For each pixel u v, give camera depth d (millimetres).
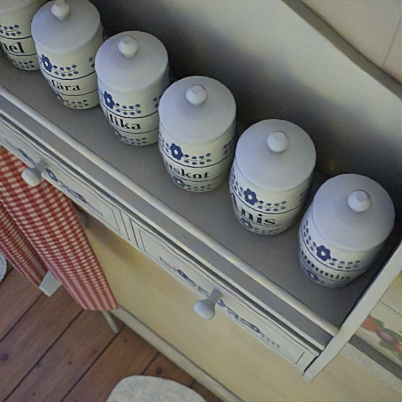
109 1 435
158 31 423
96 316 1837
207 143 362
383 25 294
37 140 462
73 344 1803
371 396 796
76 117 447
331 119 369
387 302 538
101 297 1062
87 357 1786
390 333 588
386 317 565
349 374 784
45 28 387
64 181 491
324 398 979
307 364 432
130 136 419
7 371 1771
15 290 1873
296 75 359
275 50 353
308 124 390
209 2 359
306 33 324
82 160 432
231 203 416
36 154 484
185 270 452
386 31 296
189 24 391
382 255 399
